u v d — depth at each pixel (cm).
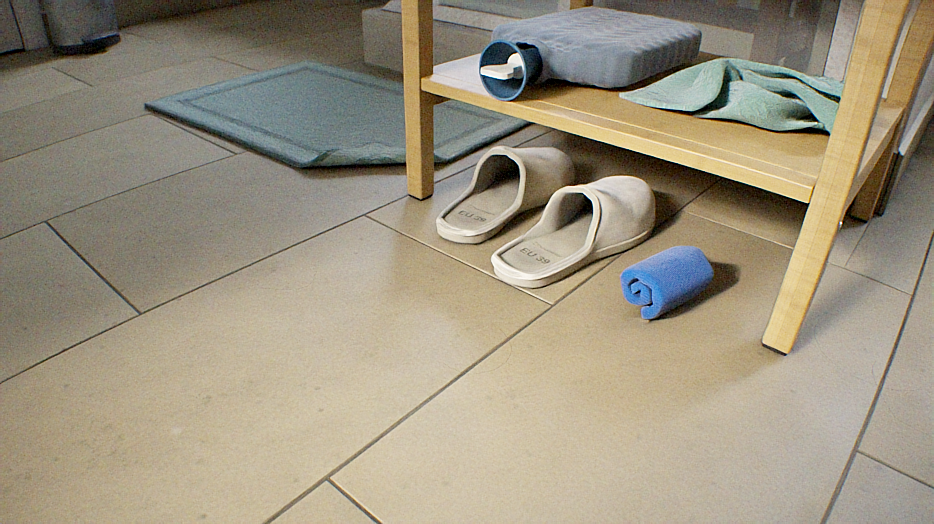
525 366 57.1
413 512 44.1
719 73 62.9
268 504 44.4
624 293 64.0
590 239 70.4
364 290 67.2
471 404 53.0
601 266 71.9
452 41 125.0
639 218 74.1
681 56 78.1
